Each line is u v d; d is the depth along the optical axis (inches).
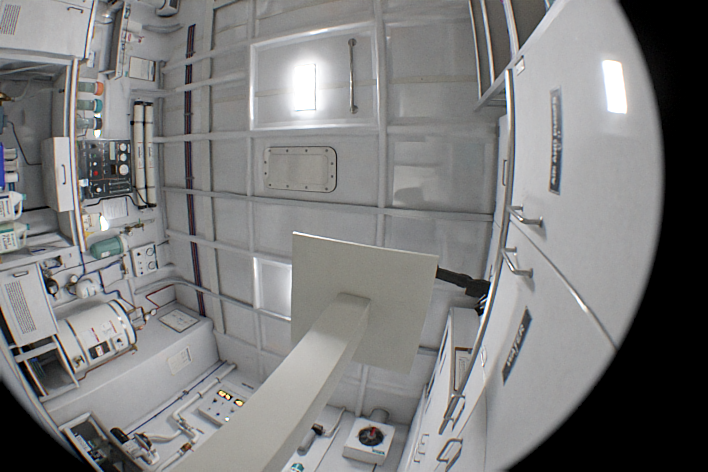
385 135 65.25
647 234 3.86
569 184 10.19
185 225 105.26
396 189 66.75
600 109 7.01
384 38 63.13
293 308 33.86
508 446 7.64
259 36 80.93
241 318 96.45
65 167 55.91
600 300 5.86
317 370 18.10
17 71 48.05
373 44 65.39
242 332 97.29
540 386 8.03
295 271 33.12
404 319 27.18
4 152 43.18
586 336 6.00
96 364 65.25
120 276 90.30
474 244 58.56
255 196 85.14
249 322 94.75
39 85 60.96
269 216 85.28
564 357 7.06
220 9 87.80
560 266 10.12
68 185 56.82
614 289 5.14
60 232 68.41
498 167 51.99
